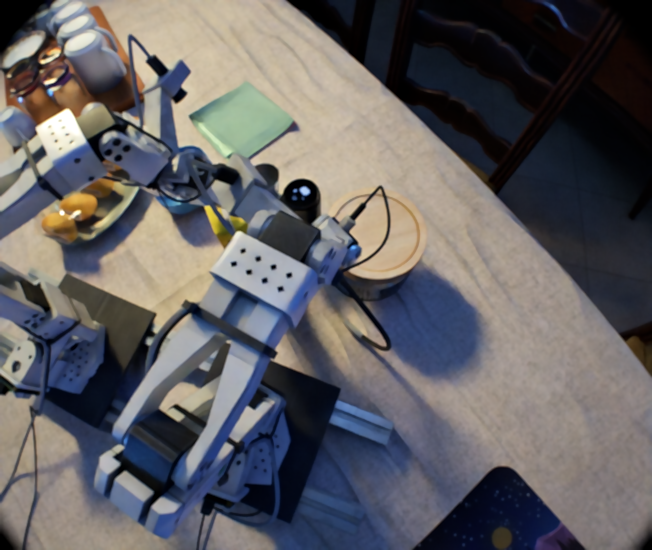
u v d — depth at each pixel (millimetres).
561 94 645
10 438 422
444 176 543
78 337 404
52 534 383
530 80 684
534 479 414
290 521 369
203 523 397
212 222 418
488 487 411
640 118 1150
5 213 219
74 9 585
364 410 416
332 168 570
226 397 177
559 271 484
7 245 524
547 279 483
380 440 404
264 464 375
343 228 277
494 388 453
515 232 506
